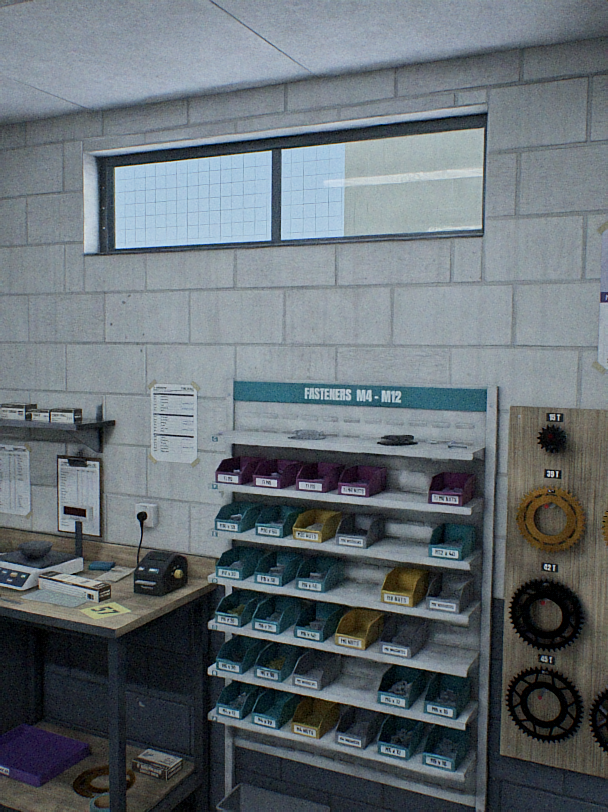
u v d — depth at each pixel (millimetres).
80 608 2696
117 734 2582
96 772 3019
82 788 2908
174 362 3066
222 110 2904
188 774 3033
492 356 2543
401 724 2726
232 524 2768
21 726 3303
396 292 2666
